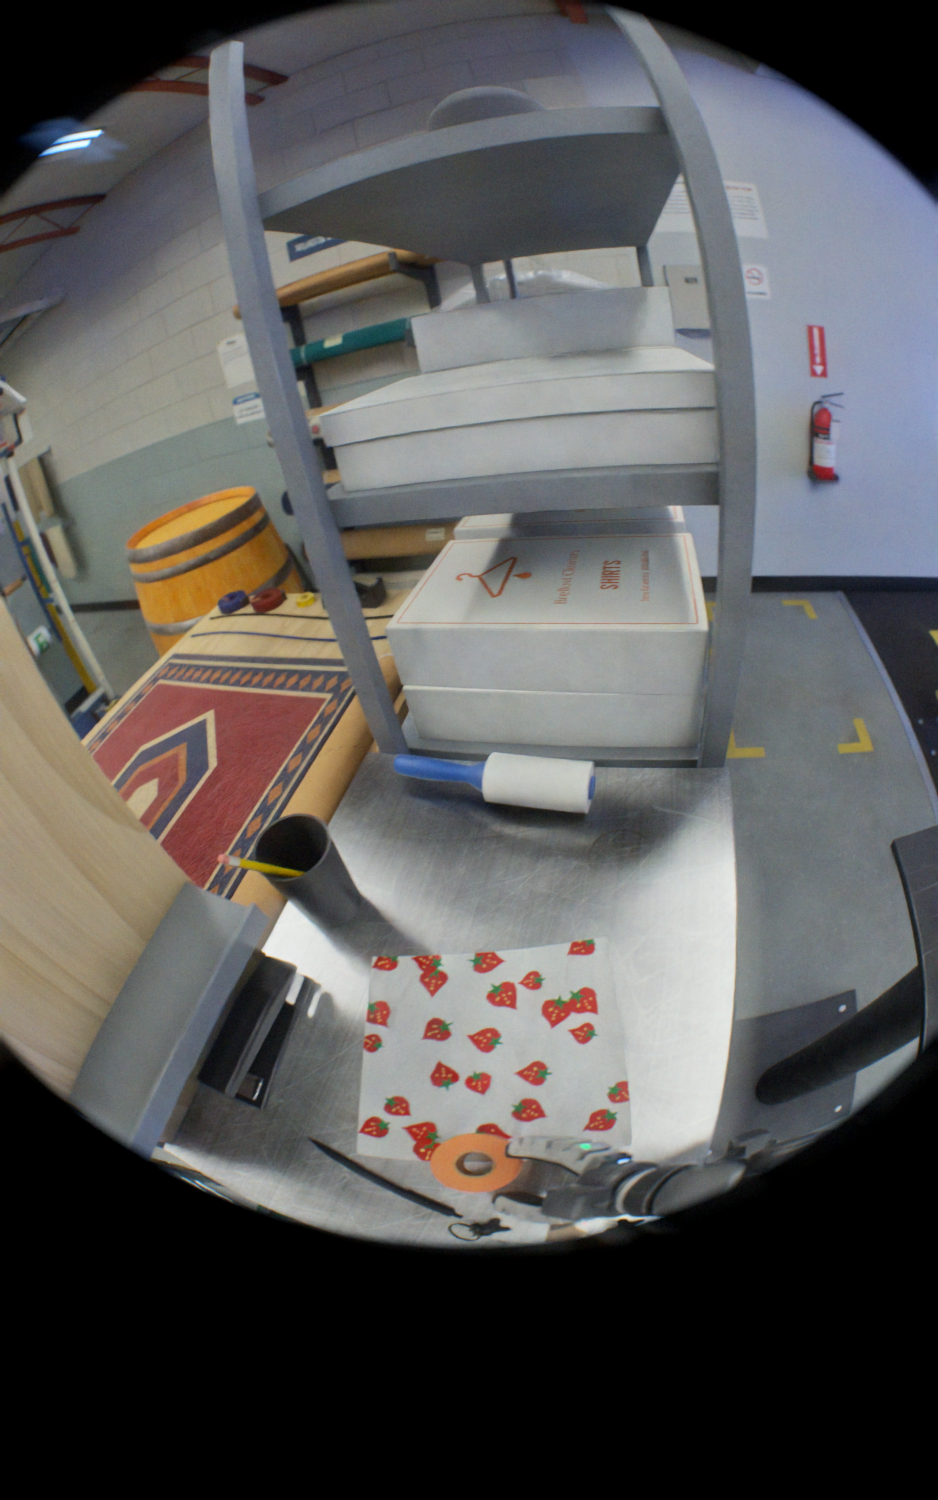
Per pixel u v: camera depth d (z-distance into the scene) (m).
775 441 1.985
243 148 0.304
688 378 0.379
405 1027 0.330
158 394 2.646
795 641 2.011
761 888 1.159
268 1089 0.268
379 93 1.453
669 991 0.317
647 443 0.423
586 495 0.444
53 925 0.203
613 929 0.381
